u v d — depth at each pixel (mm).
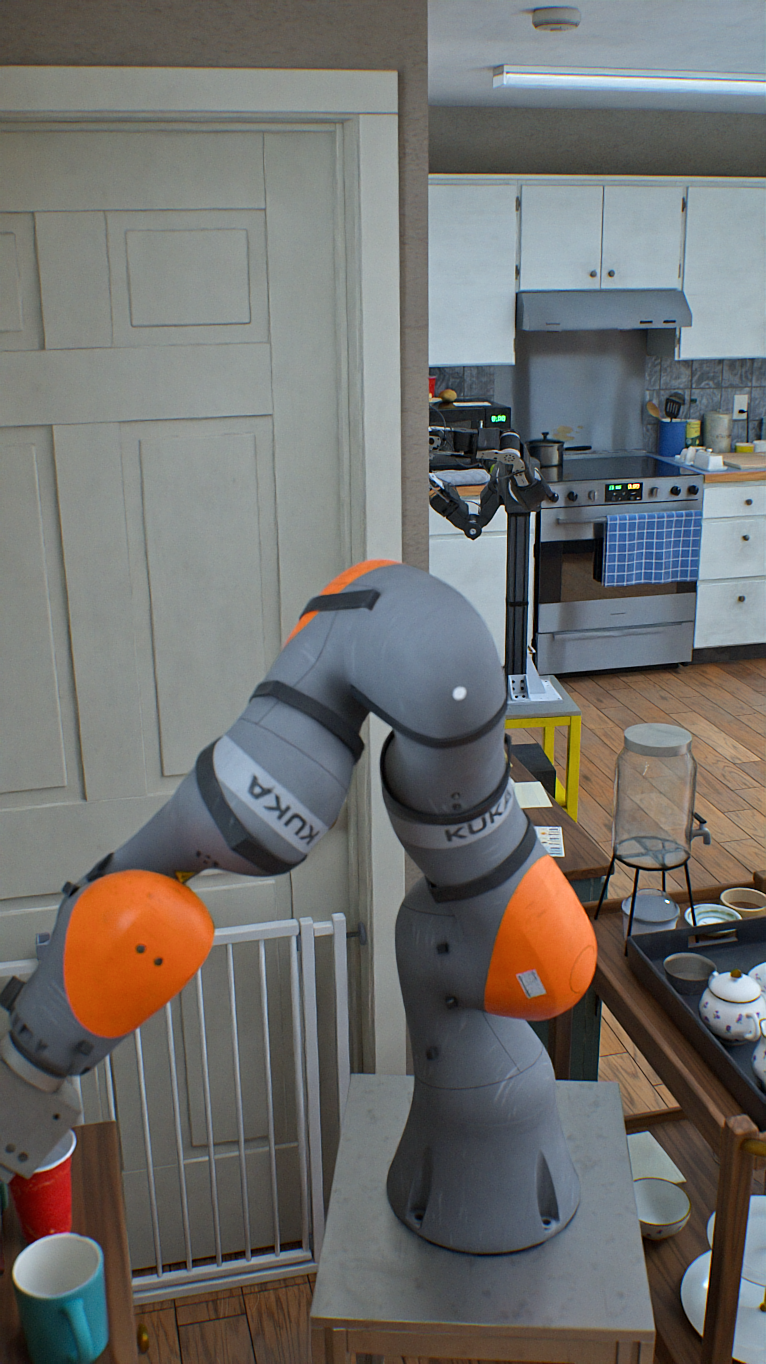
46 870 2142
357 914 2269
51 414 1920
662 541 5563
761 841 4214
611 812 4448
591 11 3346
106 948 1150
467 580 5515
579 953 1401
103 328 1901
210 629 2086
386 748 1368
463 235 5360
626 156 5746
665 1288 2039
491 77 4618
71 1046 1163
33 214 1837
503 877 1346
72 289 1873
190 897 1188
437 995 1474
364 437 1929
